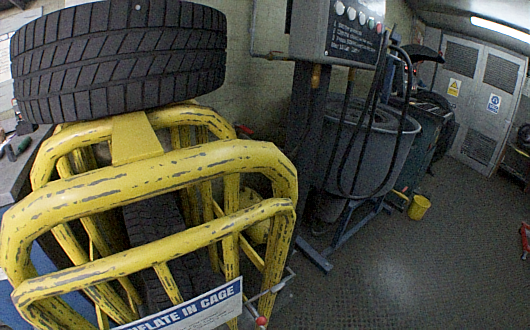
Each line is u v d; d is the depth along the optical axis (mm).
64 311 197
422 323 779
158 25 290
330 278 1119
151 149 224
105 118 336
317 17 310
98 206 180
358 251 1298
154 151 221
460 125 2617
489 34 1643
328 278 1120
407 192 1604
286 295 1015
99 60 258
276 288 437
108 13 230
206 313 322
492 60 1865
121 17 245
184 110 417
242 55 1169
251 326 852
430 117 1272
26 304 114
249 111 1380
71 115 274
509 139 2364
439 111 1452
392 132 888
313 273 1153
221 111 1259
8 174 314
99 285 440
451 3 1440
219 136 505
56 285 140
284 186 360
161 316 253
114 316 208
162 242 221
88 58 245
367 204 1752
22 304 109
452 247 1246
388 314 875
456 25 2034
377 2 363
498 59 1764
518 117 2116
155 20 283
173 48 329
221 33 454
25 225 129
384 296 981
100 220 792
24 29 179
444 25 2296
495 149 2149
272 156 304
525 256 887
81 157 653
